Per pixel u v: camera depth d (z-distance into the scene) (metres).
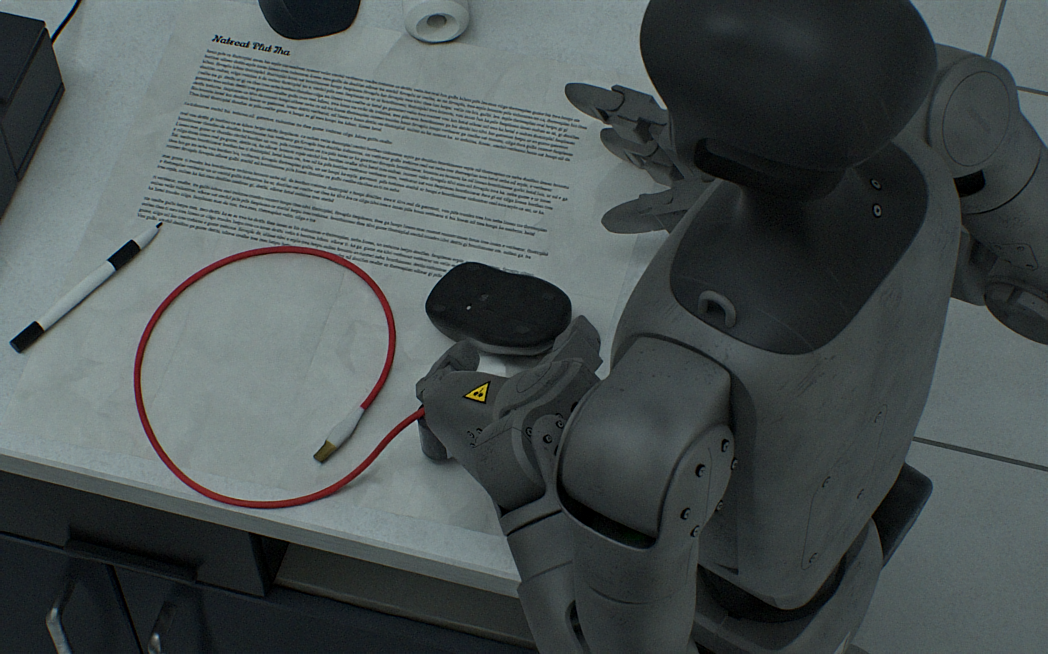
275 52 2.105
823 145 1.359
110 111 2.082
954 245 1.569
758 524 1.572
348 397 1.934
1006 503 2.710
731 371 1.477
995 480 2.725
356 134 2.058
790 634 1.790
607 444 1.468
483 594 2.012
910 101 1.371
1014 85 1.604
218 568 1.998
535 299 1.918
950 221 1.551
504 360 1.944
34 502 2.000
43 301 1.991
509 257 1.991
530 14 2.113
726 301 1.471
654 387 1.474
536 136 2.049
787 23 1.349
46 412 1.939
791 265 1.478
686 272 1.504
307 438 1.917
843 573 1.809
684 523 1.470
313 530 1.881
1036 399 2.773
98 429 1.930
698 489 1.465
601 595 1.522
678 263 1.512
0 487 1.996
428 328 1.962
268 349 1.959
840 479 1.596
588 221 2.005
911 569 2.676
